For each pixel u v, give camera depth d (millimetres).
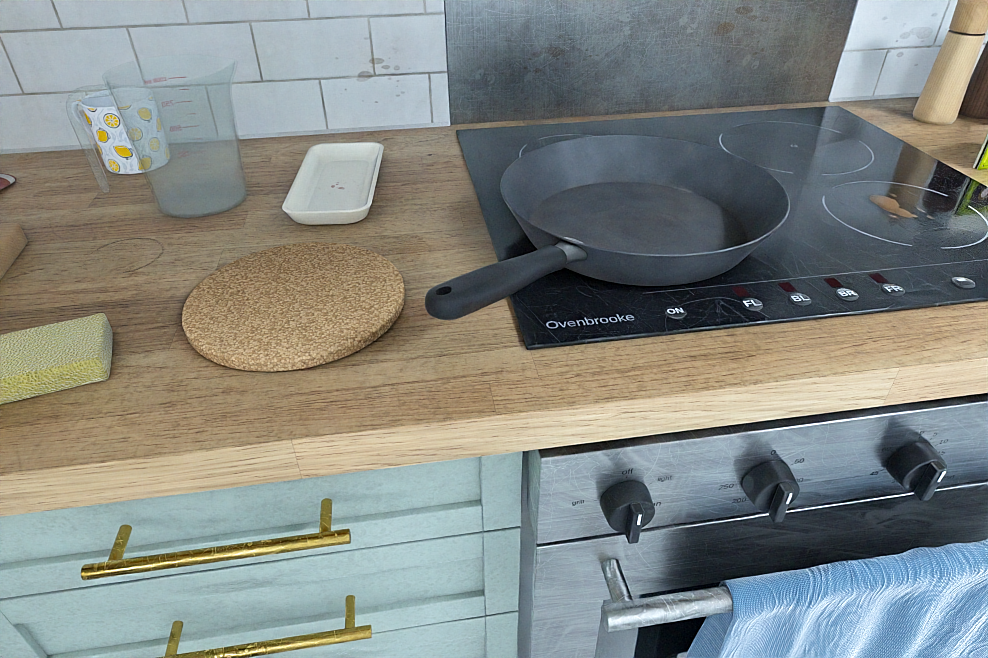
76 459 440
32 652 609
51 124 875
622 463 519
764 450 538
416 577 649
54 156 875
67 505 454
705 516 580
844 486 587
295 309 557
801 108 992
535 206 717
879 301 574
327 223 703
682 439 516
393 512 584
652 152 761
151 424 466
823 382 504
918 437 561
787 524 608
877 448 561
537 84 946
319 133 935
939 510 636
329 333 530
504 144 883
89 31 819
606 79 958
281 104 907
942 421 553
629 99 981
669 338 542
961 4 870
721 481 554
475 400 483
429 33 883
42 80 843
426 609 671
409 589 659
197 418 470
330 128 936
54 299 596
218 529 563
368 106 927
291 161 854
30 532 530
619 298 581
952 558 585
